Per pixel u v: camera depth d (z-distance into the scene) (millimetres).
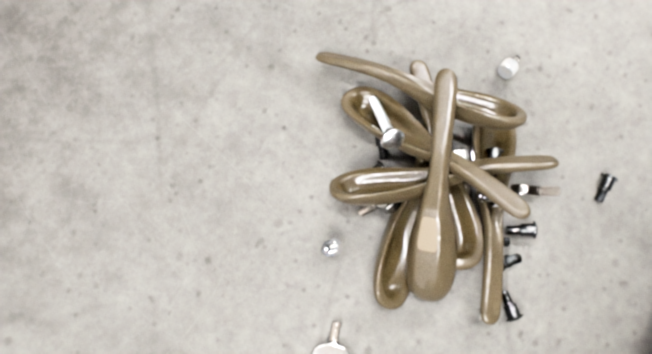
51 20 430
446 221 359
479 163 374
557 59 423
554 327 386
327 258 395
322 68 422
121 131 413
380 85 419
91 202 403
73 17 430
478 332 386
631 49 424
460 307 389
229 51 425
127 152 410
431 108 387
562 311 388
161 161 409
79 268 395
